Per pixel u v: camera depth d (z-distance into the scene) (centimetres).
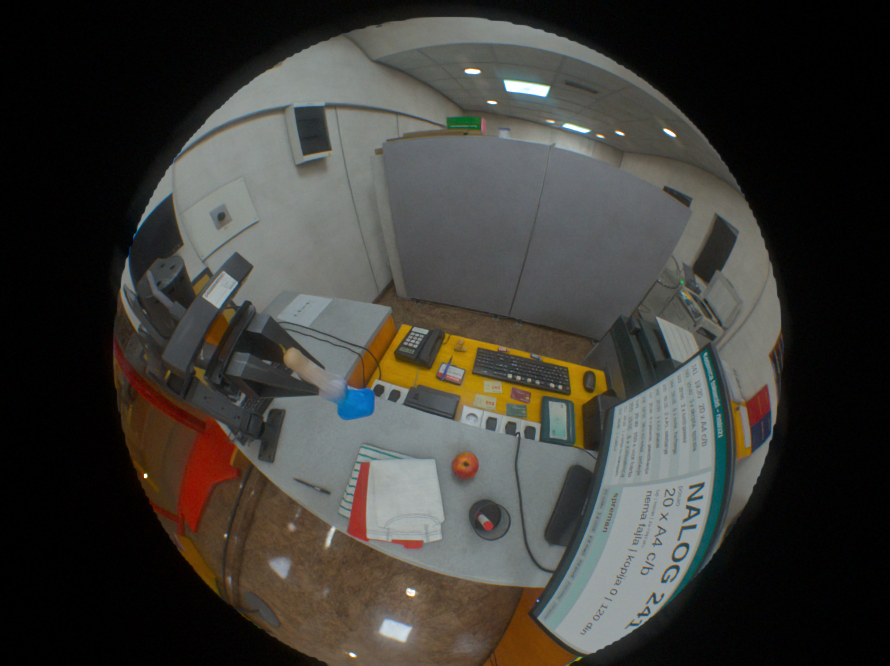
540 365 82.2
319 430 52.5
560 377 77.9
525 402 73.9
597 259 123.1
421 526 37.3
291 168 73.4
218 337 11.9
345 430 53.1
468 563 32.6
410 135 93.2
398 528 37.1
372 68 55.4
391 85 86.6
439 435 53.0
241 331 13.9
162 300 5.2
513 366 82.1
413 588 72.4
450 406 65.0
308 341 74.4
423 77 100.0
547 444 50.3
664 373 48.8
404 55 47.8
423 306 221.1
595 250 118.6
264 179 61.4
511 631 41.4
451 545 35.6
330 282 147.2
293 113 43.8
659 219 77.1
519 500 41.8
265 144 47.4
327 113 67.1
